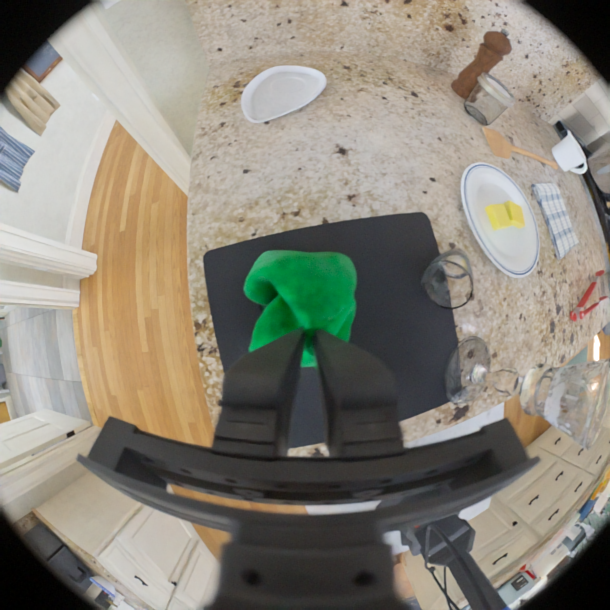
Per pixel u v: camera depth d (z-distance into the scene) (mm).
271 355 91
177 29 129
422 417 212
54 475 455
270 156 222
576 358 1158
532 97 202
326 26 178
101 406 1071
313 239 214
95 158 1094
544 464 741
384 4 115
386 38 195
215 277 210
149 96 246
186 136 425
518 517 502
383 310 212
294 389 109
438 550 184
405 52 222
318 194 221
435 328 212
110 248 1127
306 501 61
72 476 591
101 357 1090
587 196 248
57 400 1048
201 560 780
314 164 222
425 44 188
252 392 68
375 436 59
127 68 152
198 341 211
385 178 223
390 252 215
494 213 204
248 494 58
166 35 132
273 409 69
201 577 645
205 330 212
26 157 388
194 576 603
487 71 154
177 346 1111
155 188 1152
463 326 217
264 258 151
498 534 474
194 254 215
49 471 430
